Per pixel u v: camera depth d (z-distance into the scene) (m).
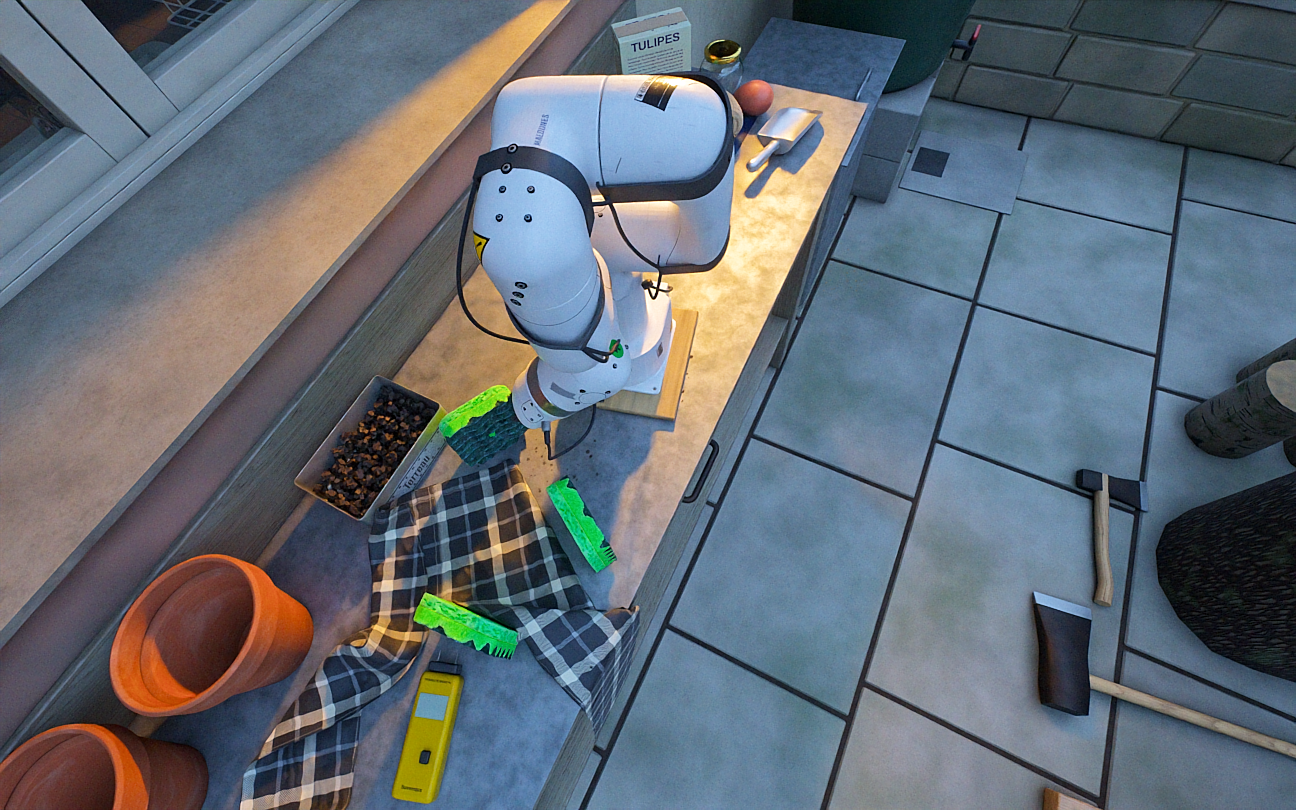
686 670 1.414
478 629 0.580
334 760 0.628
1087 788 1.234
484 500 0.754
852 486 1.590
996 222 1.979
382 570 0.716
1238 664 1.312
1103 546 1.428
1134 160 2.042
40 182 0.666
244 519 0.706
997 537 1.490
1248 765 1.225
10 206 0.651
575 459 0.772
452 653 0.671
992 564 1.461
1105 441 1.580
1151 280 1.806
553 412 0.620
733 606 1.474
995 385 1.690
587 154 0.382
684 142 0.371
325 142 0.759
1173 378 1.647
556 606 0.682
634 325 0.716
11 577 0.516
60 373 0.613
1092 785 1.235
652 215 0.568
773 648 1.419
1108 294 1.797
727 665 1.410
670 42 0.948
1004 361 1.723
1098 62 1.955
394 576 0.714
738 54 0.997
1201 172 1.988
